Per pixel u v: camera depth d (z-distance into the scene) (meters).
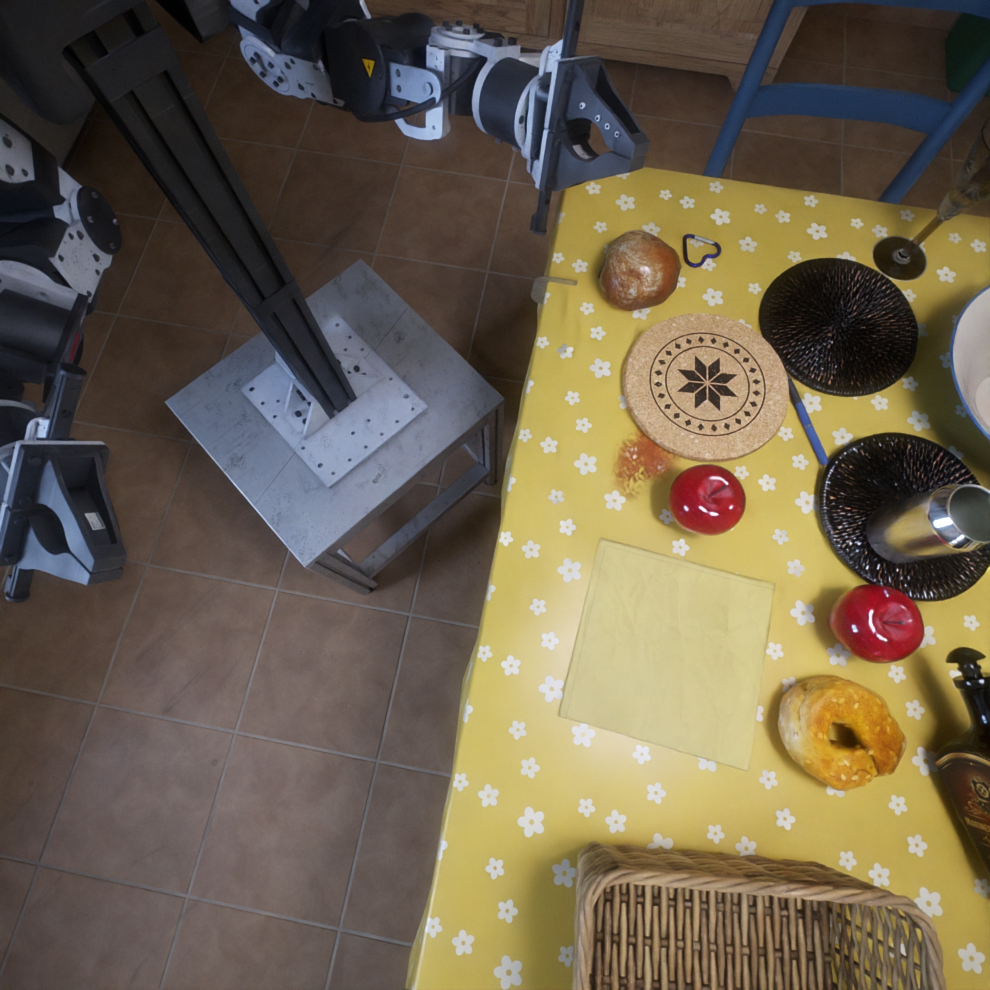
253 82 1.814
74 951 1.166
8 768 1.261
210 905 1.189
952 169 1.725
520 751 0.581
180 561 1.389
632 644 0.606
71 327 0.446
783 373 0.682
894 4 0.799
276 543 1.402
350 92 0.511
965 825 0.542
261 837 1.224
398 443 0.970
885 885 0.548
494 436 1.120
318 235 1.653
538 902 0.544
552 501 0.654
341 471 0.946
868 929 0.538
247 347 1.021
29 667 1.320
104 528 0.338
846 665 0.605
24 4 0.324
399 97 0.486
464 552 1.396
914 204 1.687
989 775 0.503
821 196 0.774
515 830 0.561
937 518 0.529
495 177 1.712
